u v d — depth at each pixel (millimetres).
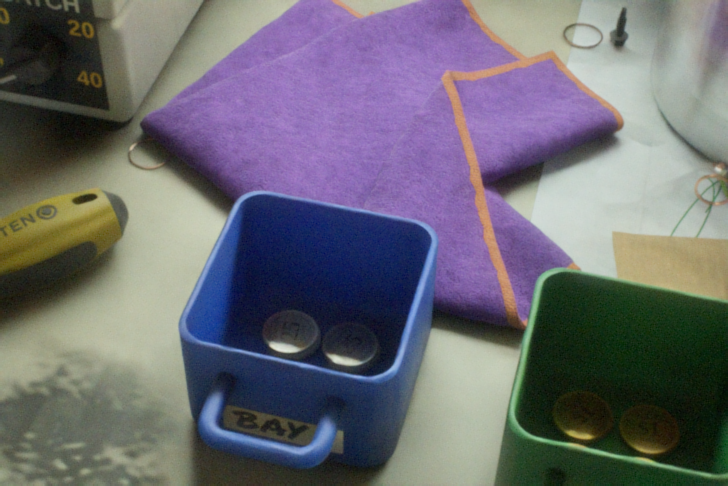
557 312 519
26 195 615
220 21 716
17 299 568
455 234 579
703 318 499
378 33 680
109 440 515
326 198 599
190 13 683
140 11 611
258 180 599
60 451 510
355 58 669
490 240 580
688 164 637
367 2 730
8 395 531
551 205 615
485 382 539
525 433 446
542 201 616
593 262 588
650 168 634
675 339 512
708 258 589
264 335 544
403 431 521
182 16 671
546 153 625
